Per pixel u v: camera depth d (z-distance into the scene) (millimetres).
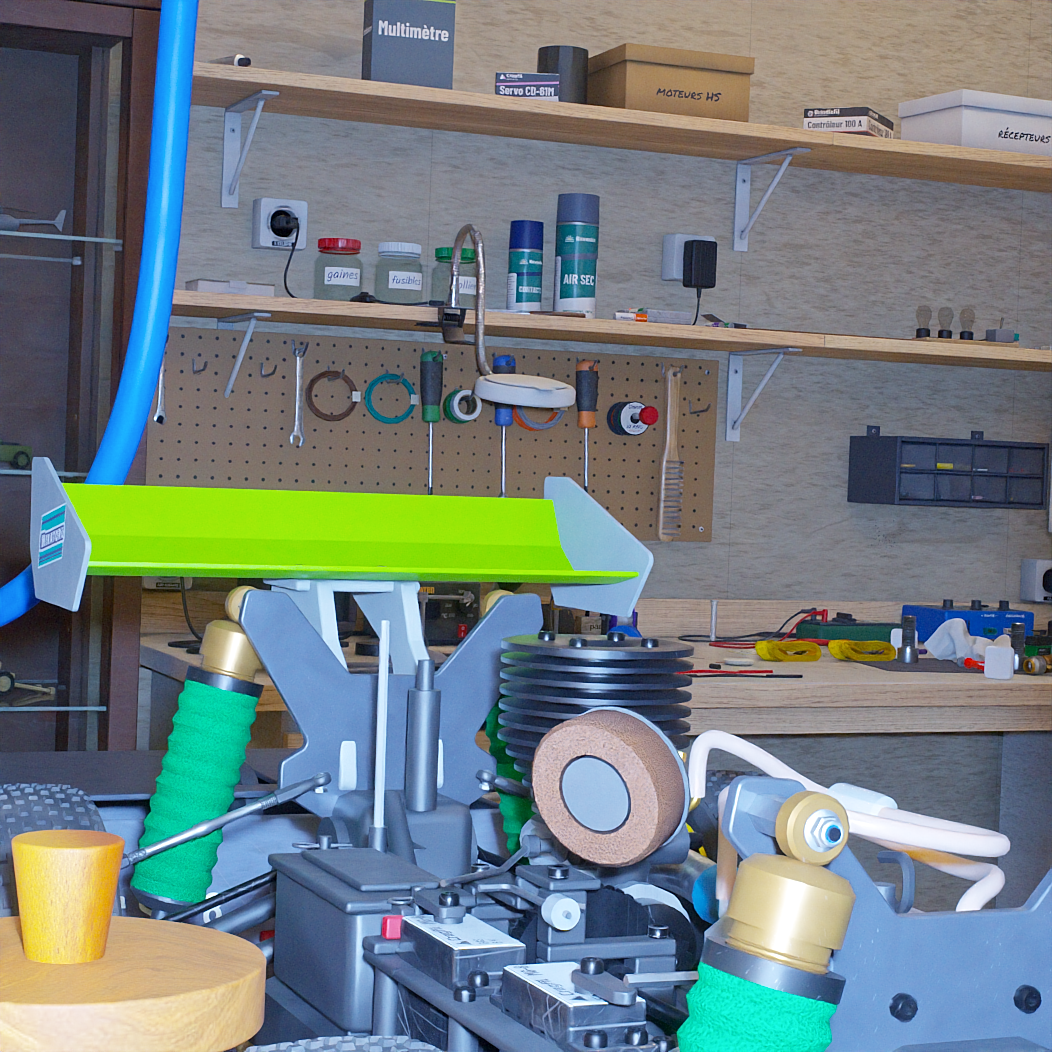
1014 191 3705
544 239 3373
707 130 3196
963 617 3470
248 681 762
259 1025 560
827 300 3572
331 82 2971
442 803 747
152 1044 523
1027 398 3731
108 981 539
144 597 3124
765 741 3557
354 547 856
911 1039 446
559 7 3368
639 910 601
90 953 558
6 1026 514
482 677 780
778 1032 398
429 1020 562
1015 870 3647
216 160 3168
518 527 891
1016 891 3643
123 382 974
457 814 745
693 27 3459
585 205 3271
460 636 3111
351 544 858
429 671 737
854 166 3494
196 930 600
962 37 3654
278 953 662
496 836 1024
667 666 649
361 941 604
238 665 758
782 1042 399
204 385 3138
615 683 639
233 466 3159
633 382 3403
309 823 988
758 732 2819
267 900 766
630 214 3428
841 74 3566
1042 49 3717
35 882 552
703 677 2781
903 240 3624
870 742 3635
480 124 3215
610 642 677
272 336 3174
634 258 3434
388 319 3037
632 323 3160
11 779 991
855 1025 441
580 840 571
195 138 3155
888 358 3509
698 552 3497
